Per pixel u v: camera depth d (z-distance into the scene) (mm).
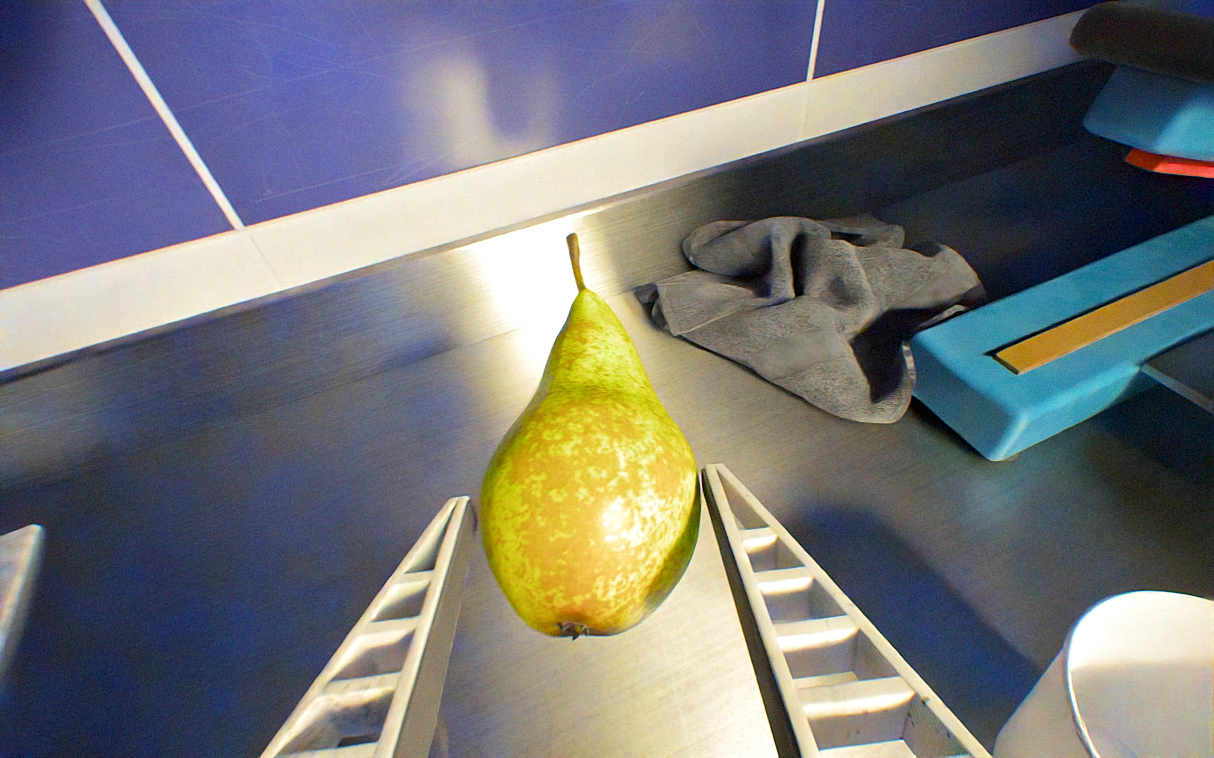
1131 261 339
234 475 345
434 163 382
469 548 130
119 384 330
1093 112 201
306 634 269
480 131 380
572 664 248
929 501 289
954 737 75
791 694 83
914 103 517
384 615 109
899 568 266
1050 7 508
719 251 413
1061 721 156
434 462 338
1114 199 474
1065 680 152
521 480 119
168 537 316
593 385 138
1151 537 265
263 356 355
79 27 274
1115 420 314
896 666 85
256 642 268
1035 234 449
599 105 401
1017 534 272
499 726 234
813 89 464
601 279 424
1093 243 433
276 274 387
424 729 93
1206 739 180
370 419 368
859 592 259
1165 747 192
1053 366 285
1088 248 429
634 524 116
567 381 142
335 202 373
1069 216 462
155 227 341
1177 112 181
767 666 88
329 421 370
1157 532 267
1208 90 175
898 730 86
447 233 418
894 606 253
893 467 306
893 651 87
